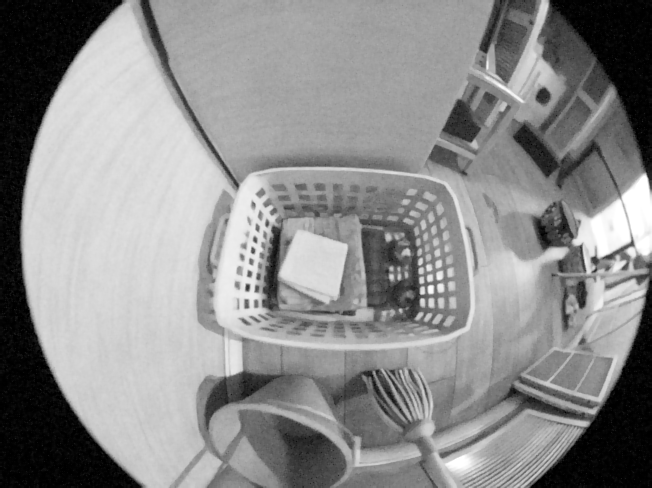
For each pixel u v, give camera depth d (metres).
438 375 0.421
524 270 0.539
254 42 0.148
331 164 0.432
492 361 0.412
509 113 0.347
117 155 0.107
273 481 0.122
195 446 0.118
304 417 0.202
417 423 0.198
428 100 0.247
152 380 0.127
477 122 0.520
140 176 0.164
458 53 0.143
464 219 0.628
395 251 0.524
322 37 0.156
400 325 0.418
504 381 0.364
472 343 0.452
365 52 0.179
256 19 0.111
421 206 0.645
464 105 0.573
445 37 0.125
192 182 0.303
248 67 0.188
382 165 0.430
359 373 0.440
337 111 0.291
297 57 0.186
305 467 0.189
